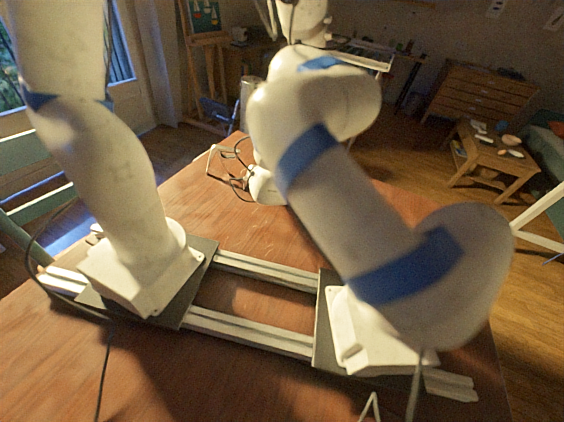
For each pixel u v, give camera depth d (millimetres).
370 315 325
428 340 154
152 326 382
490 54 3035
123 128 239
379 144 2664
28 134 557
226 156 658
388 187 769
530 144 2485
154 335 373
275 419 321
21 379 311
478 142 2035
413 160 2501
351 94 229
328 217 174
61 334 355
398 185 2109
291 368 367
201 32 1912
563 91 2958
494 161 1923
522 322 1288
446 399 365
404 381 344
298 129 178
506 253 182
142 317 351
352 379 367
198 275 419
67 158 214
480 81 2777
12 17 216
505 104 2809
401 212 685
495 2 2704
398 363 294
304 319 425
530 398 1020
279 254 519
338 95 218
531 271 1577
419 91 3606
